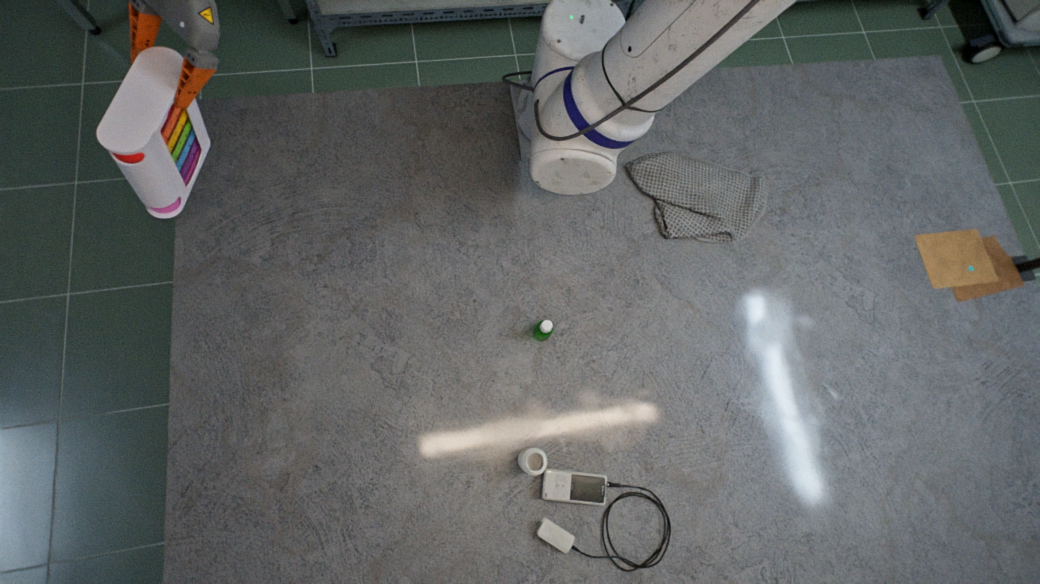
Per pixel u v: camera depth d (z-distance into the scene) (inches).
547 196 45.84
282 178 43.76
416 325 41.48
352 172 44.57
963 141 52.31
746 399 42.58
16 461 60.75
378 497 37.72
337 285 41.72
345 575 36.13
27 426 61.87
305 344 40.19
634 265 44.86
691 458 40.80
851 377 44.06
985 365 45.66
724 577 38.63
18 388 62.91
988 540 41.41
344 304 41.35
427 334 41.37
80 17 73.70
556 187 38.73
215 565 35.50
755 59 88.57
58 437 61.92
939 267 47.84
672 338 43.38
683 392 42.20
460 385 40.53
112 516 60.20
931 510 41.61
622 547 38.48
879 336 45.38
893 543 40.58
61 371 63.92
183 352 39.11
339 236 42.87
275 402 38.79
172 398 38.14
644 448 40.64
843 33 92.28
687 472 40.47
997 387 45.19
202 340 39.49
